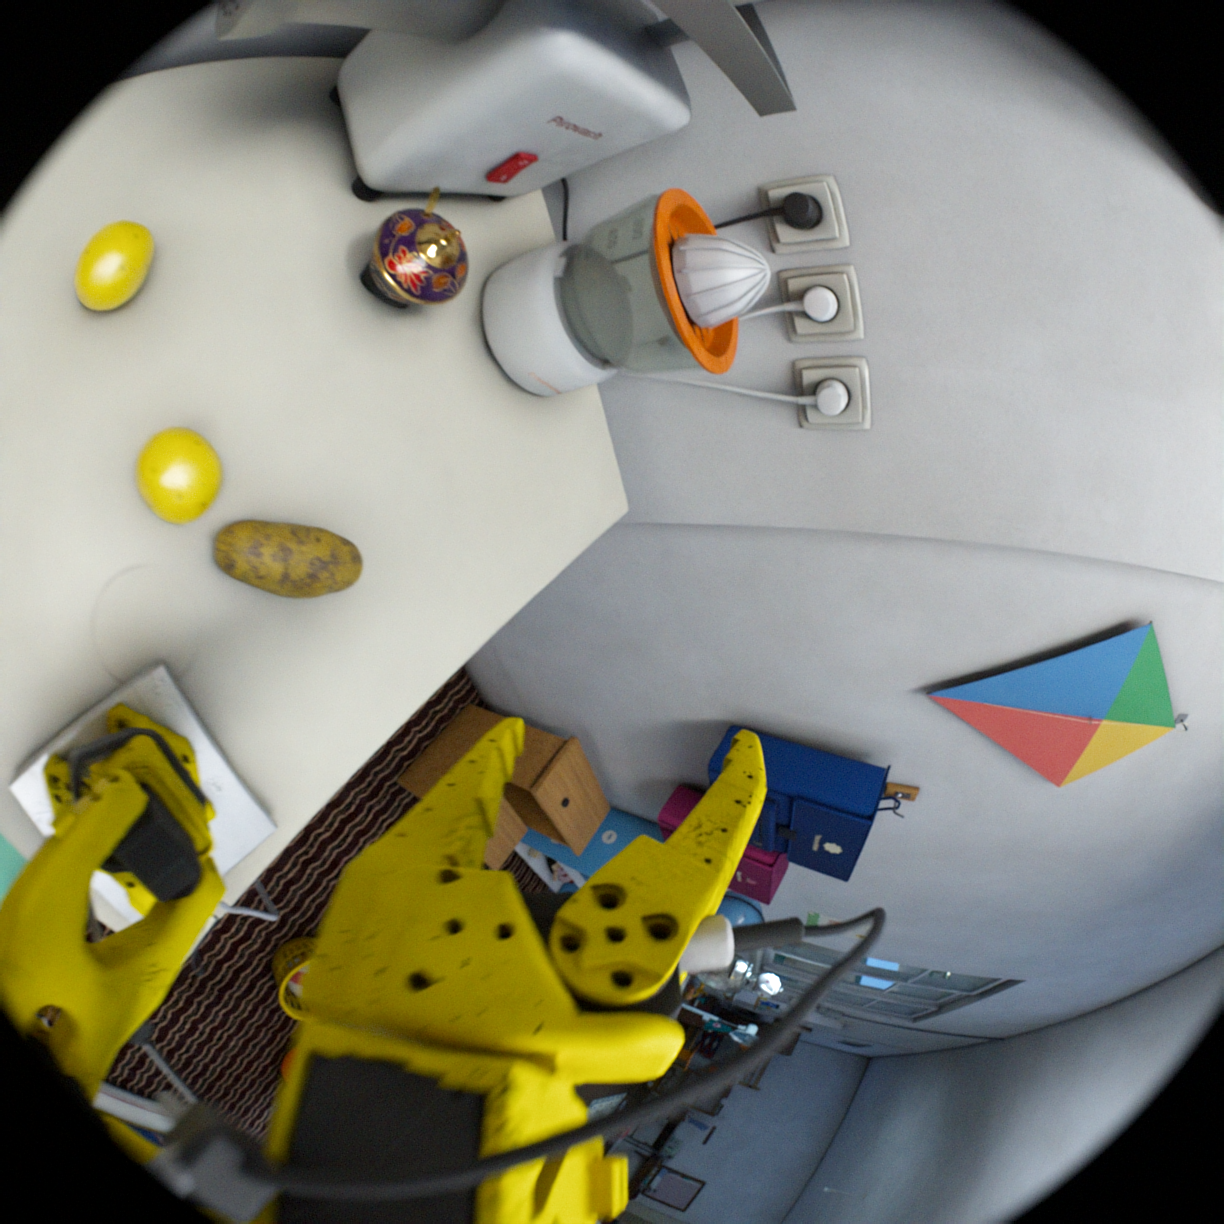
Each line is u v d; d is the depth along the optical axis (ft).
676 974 0.189
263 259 0.587
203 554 0.648
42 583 0.357
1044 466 1.067
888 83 0.554
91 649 0.455
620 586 2.729
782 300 1.269
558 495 1.532
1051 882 2.122
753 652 2.495
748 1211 7.893
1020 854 2.182
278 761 0.810
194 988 1.905
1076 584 1.268
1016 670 1.581
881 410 1.325
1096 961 2.190
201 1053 1.665
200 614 0.654
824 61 0.591
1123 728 1.292
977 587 1.575
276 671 0.806
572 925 0.195
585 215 1.360
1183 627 0.940
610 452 1.759
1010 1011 3.902
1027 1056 3.669
